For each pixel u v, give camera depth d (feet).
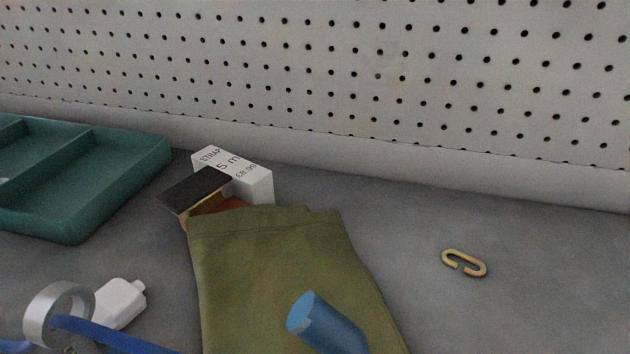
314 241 1.119
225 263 1.078
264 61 1.333
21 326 0.954
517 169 1.295
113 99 1.646
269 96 1.410
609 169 1.204
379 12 1.131
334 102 1.348
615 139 1.147
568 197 1.301
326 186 1.422
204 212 1.166
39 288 1.052
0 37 1.625
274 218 1.219
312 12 1.187
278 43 1.279
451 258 1.117
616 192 1.242
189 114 1.572
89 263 1.126
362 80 1.270
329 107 1.365
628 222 1.229
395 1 1.101
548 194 1.316
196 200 1.112
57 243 1.198
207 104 1.515
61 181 1.453
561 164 1.240
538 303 0.983
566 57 1.058
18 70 1.710
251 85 1.405
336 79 1.295
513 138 1.236
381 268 1.090
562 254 1.121
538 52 1.071
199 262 1.054
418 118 1.291
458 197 1.353
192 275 1.082
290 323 0.419
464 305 0.983
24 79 1.733
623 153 1.164
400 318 0.955
